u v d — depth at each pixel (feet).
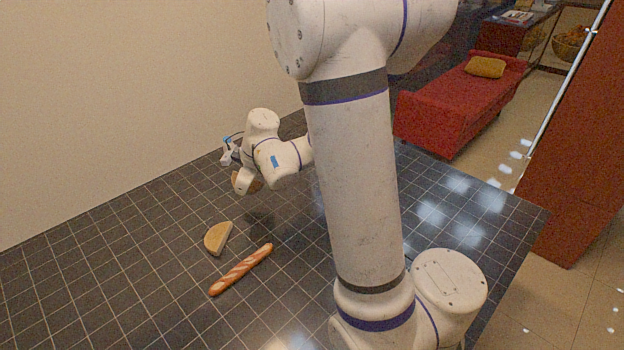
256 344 2.774
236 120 5.131
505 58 10.336
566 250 6.325
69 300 3.127
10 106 3.103
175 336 2.840
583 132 5.193
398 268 1.793
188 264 3.424
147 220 3.931
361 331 1.878
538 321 5.736
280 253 3.512
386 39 1.389
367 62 1.343
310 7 1.173
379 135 1.476
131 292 3.181
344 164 1.500
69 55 3.251
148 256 3.514
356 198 1.560
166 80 4.057
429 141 8.570
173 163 4.664
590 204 5.631
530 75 14.142
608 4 4.504
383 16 1.315
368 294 1.792
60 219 3.897
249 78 4.947
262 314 2.981
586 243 5.992
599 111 4.919
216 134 4.976
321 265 3.382
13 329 2.916
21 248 3.633
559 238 6.308
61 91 3.337
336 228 1.705
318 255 3.482
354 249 1.692
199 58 4.236
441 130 8.143
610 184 5.274
